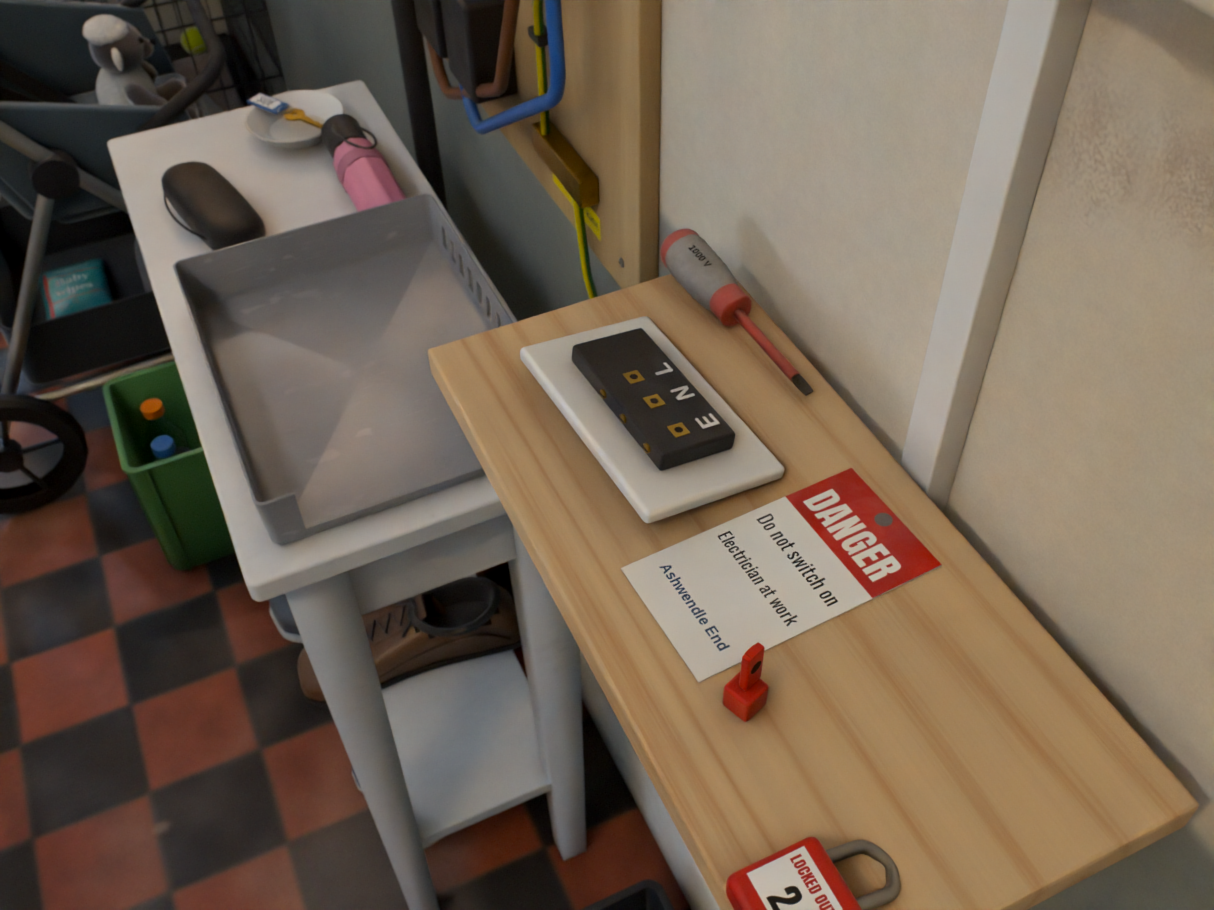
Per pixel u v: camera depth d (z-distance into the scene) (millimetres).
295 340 1068
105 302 1997
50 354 1879
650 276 914
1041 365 527
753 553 586
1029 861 475
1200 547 472
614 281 1019
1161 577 499
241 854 1532
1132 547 510
